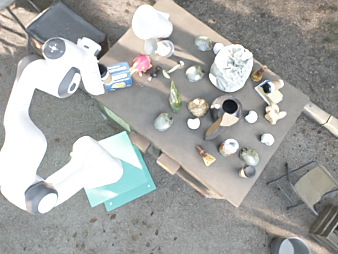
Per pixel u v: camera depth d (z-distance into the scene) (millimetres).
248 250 2179
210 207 2238
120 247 2090
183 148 1377
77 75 809
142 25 1348
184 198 2236
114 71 1269
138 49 1502
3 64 2386
